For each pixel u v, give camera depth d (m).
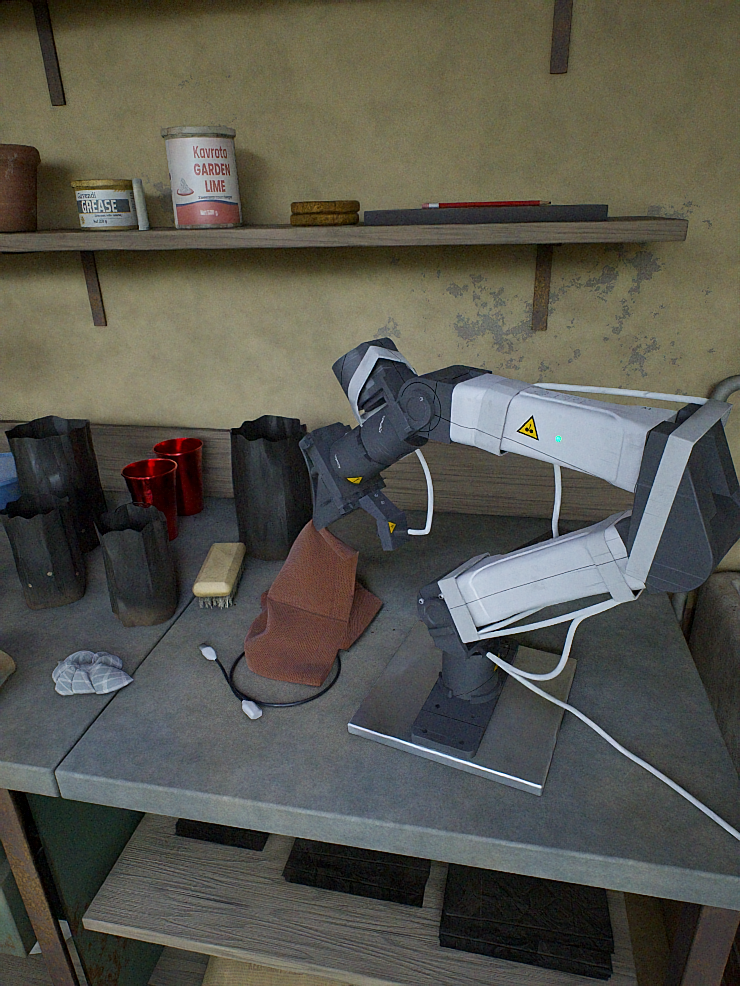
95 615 0.922
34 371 1.291
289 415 1.219
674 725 0.701
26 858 0.777
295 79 0.994
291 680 0.778
